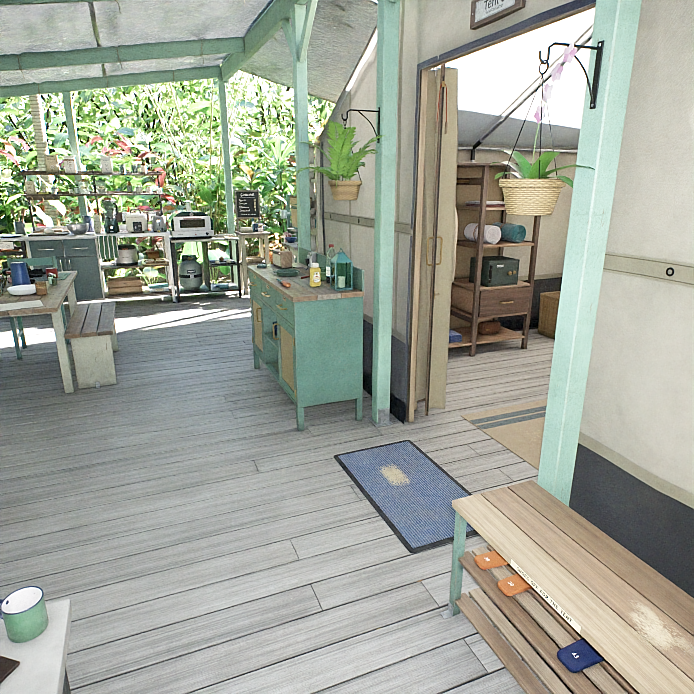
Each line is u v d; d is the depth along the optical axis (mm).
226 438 3183
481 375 4218
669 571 1704
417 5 2712
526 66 3682
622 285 1756
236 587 2011
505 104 4145
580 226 1654
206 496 2595
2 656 1129
